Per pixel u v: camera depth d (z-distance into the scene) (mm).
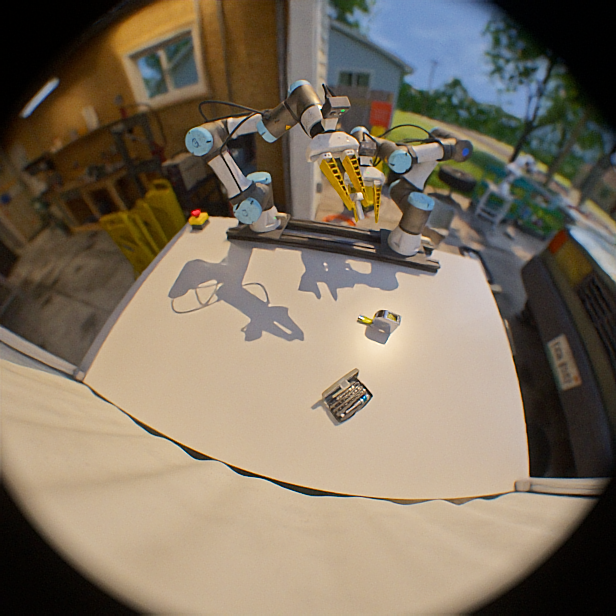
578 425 467
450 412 418
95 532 58
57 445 119
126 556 57
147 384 455
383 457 371
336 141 342
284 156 1521
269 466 364
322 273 692
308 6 554
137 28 687
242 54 1027
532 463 767
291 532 170
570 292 713
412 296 637
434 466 347
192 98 1333
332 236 817
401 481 336
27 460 71
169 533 103
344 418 419
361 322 580
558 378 663
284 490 323
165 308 603
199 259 740
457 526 178
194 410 428
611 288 440
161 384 459
